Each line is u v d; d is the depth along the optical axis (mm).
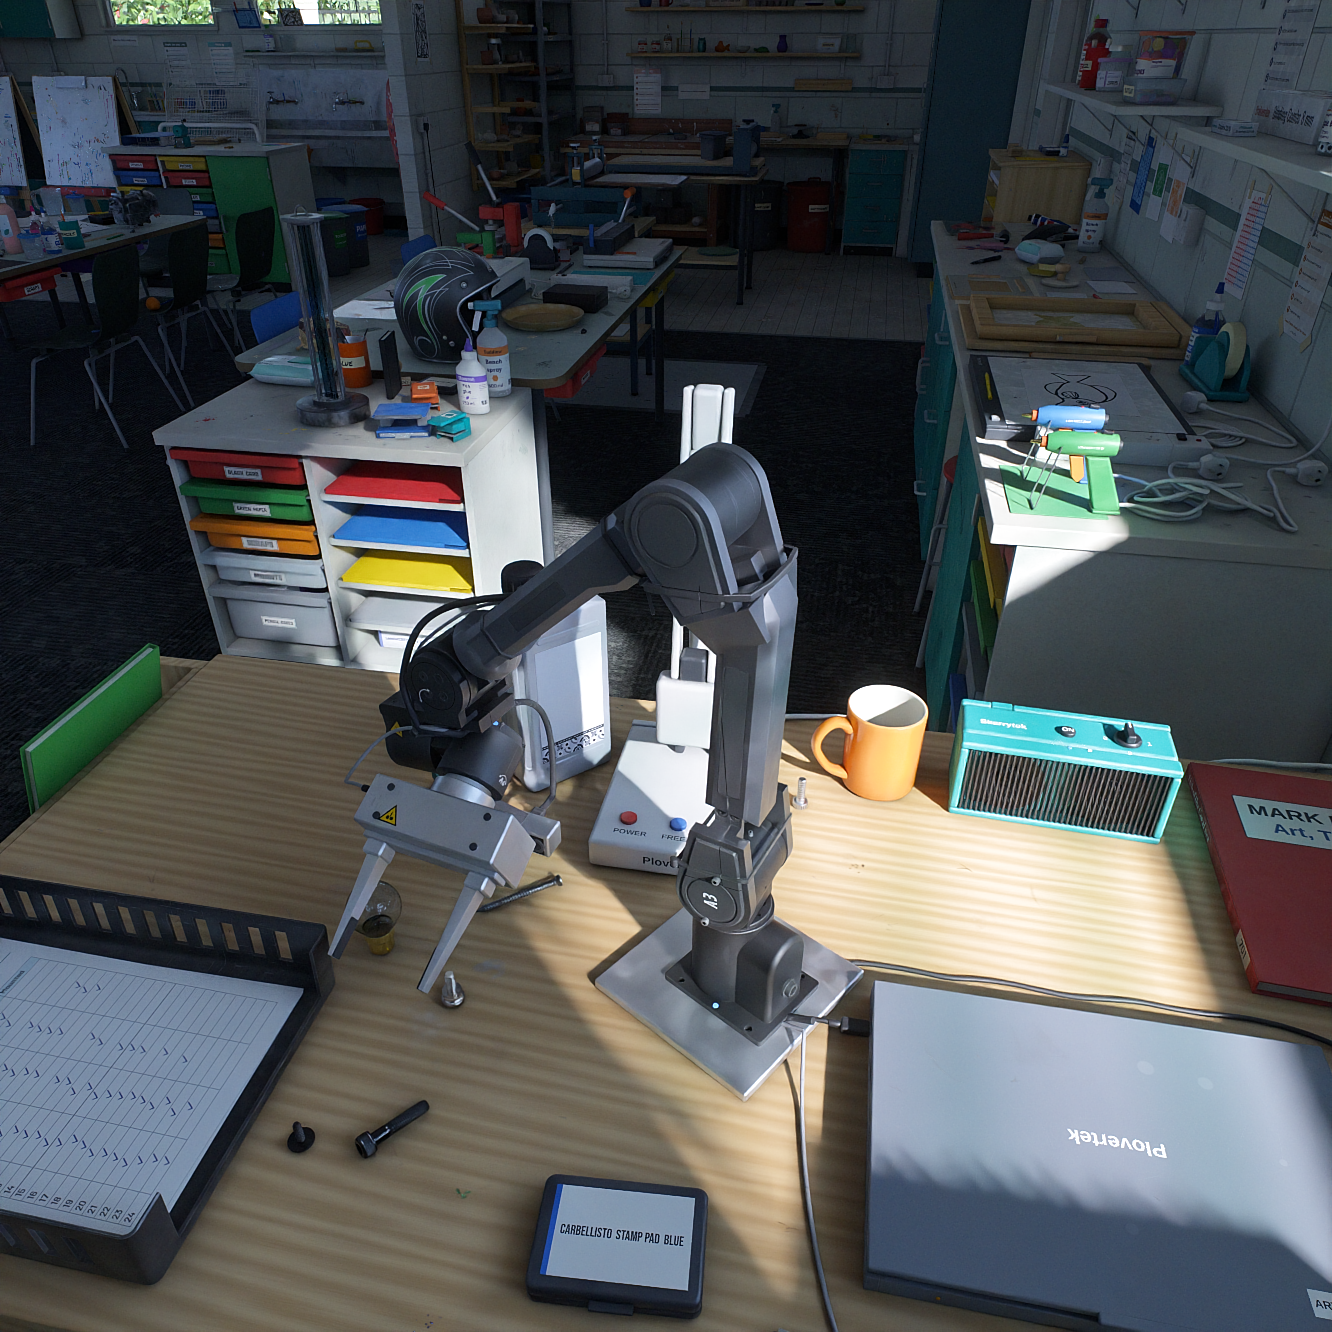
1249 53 2208
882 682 2554
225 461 2217
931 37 7121
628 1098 742
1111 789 953
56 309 5275
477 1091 748
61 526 3373
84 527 3366
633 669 2608
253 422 2254
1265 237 2011
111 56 8259
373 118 8123
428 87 5985
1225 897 907
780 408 4425
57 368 4975
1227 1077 724
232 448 2184
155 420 4300
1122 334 2215
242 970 840
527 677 964
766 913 767
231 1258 646
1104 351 2213
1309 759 1572
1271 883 906
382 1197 679
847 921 890
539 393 2560
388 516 2376
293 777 1064
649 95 7653
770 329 5609
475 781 806
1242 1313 591
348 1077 758
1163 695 1561
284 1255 647
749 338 5444
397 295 2521
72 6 8079
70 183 6606
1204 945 866
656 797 981
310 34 7884
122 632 2774
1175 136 2695
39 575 3068
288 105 8196
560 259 3740
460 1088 750
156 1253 621
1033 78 5999
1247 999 818
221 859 958
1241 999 818
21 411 4406
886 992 789
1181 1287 603
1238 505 1488
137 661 1148
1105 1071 728
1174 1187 655
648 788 992
